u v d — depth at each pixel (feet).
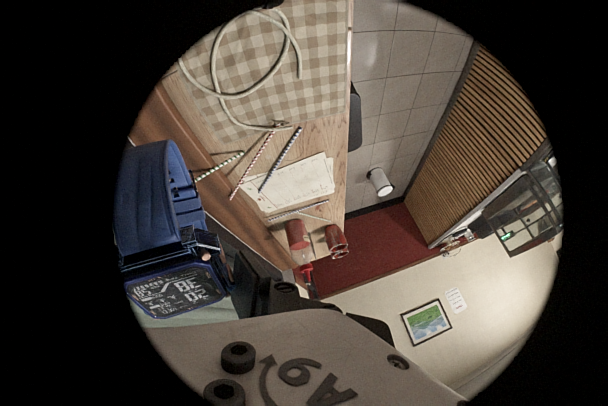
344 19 0.741
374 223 9.218
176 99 0.783
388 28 3.189
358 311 7.530
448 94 5.048
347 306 7.617
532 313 7.133
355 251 8.616
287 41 0.746
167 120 0.763
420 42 3.568
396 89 4.479
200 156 0.995
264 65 0.816
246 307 0.286
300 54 0.812
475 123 4.573
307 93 1.009
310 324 0.166
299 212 2.037
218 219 1.526
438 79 4.524
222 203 1.383
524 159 3.637
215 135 1.028
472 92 4.308
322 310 0.198
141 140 0.771
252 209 1.739
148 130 0.753
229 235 1.714
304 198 1.849
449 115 5.304
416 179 8.054
